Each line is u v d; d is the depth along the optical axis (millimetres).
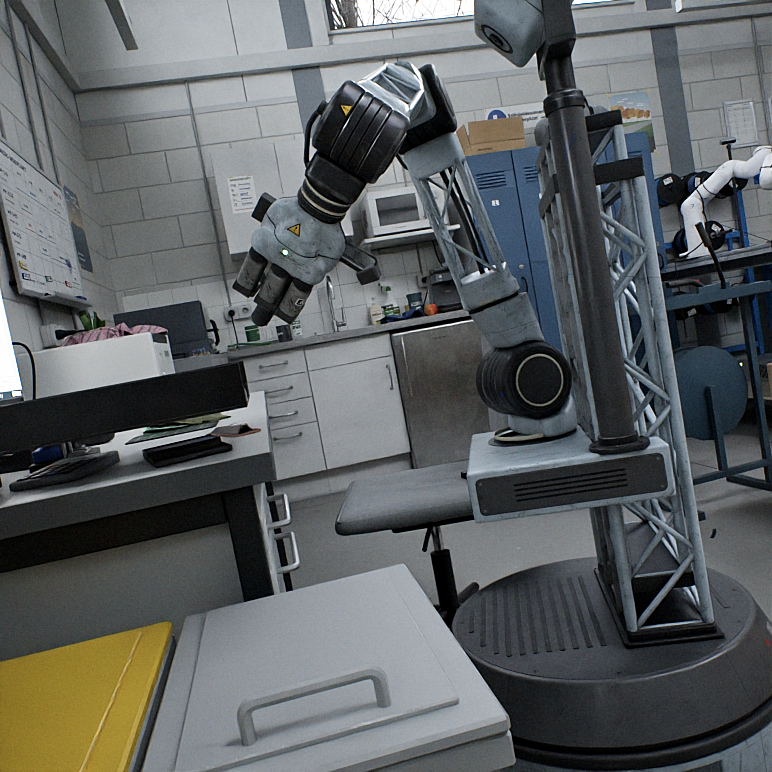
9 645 981
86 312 3439
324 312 4592
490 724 542
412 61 4643
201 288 4444
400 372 4086
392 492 1786
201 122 4412
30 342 2542
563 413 1234
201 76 4359
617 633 1199
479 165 4219
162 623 879
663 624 1150
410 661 648
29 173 2830
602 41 4882
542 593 1420
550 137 1109
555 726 1067
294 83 4503
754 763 1050
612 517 1135
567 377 1246
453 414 4154
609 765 1027
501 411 1306
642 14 4868
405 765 536
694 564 1131
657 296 1094
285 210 817
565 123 1025
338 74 4558
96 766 579
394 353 4100
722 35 5049
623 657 1118
